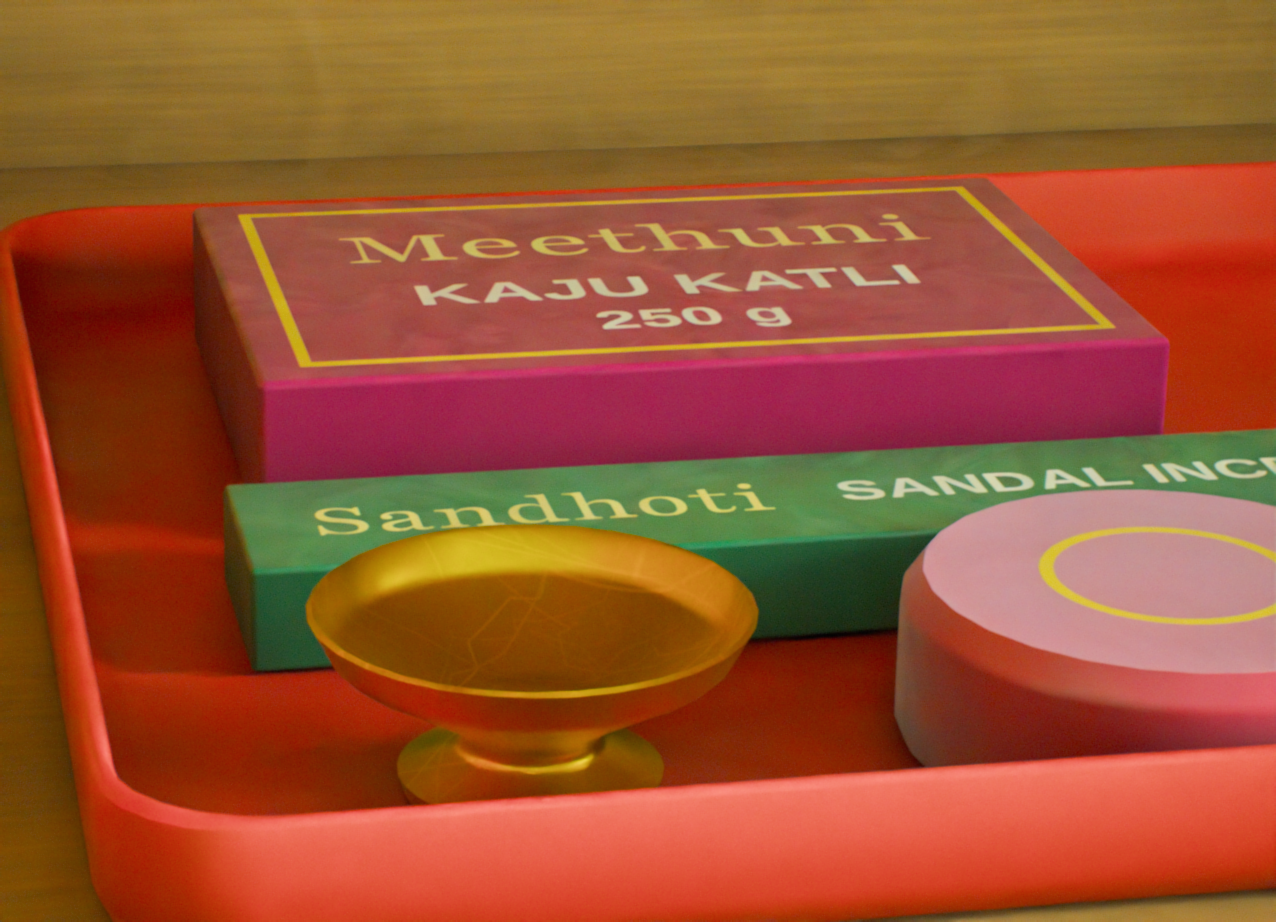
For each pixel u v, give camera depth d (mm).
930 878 466
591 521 547
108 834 453
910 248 649
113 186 783
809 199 677
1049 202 729
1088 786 466
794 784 458
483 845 451
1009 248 650
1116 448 582
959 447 581
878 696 531
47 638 552
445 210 665
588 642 506
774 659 543
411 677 465
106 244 691
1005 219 667
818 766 508
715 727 519
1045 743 485
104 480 607
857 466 572
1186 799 470
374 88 806
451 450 583
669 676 467
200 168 798
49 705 529
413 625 503
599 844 454
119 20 789
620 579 512
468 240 648
